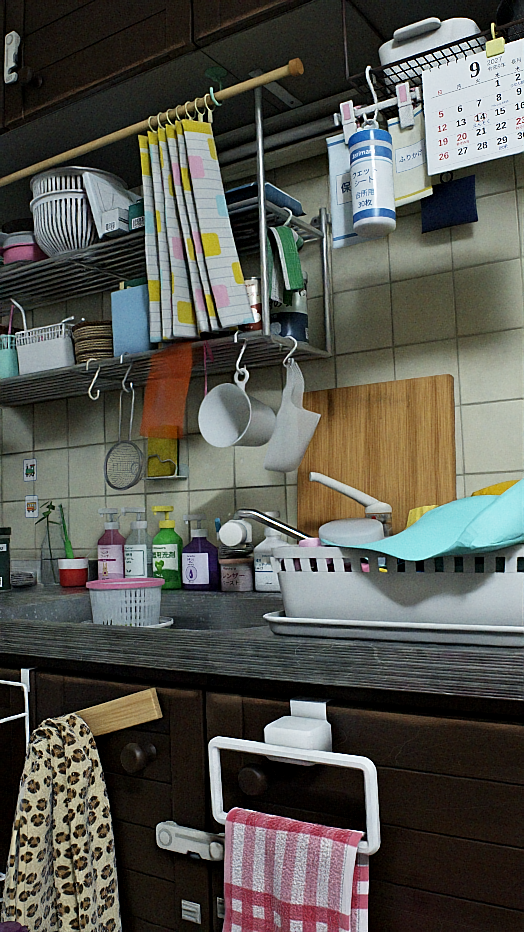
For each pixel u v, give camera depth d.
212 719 0.945
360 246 1.509
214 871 0.935
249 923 0.837
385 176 1.078
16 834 0.957
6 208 1.914
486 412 1.366
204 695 0.960
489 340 1.368
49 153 1.637
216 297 1.334
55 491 1.927
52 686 1.093
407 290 1.454
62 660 1.098
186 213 1.364
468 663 0.759
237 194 1.420
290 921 0.800
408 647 0.793
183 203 1.361
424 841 0.801
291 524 1.566
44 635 1.072
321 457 1.500
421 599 0.851
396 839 0.818
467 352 1.388
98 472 1.852
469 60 1.043
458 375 1.397
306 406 1.533
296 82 1.400
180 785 0.967
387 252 1.479
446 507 0.880
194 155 1.332
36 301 1.922
